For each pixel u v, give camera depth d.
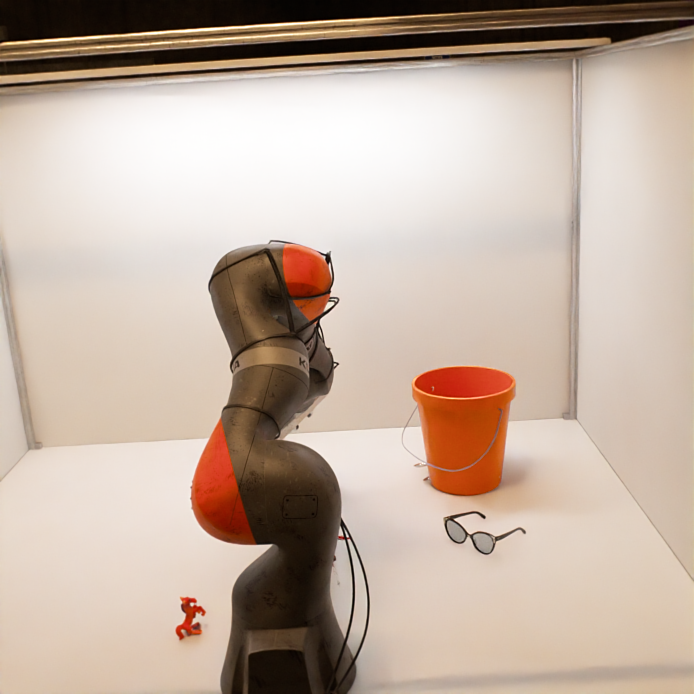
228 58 11.599
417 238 2.444
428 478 2.198
